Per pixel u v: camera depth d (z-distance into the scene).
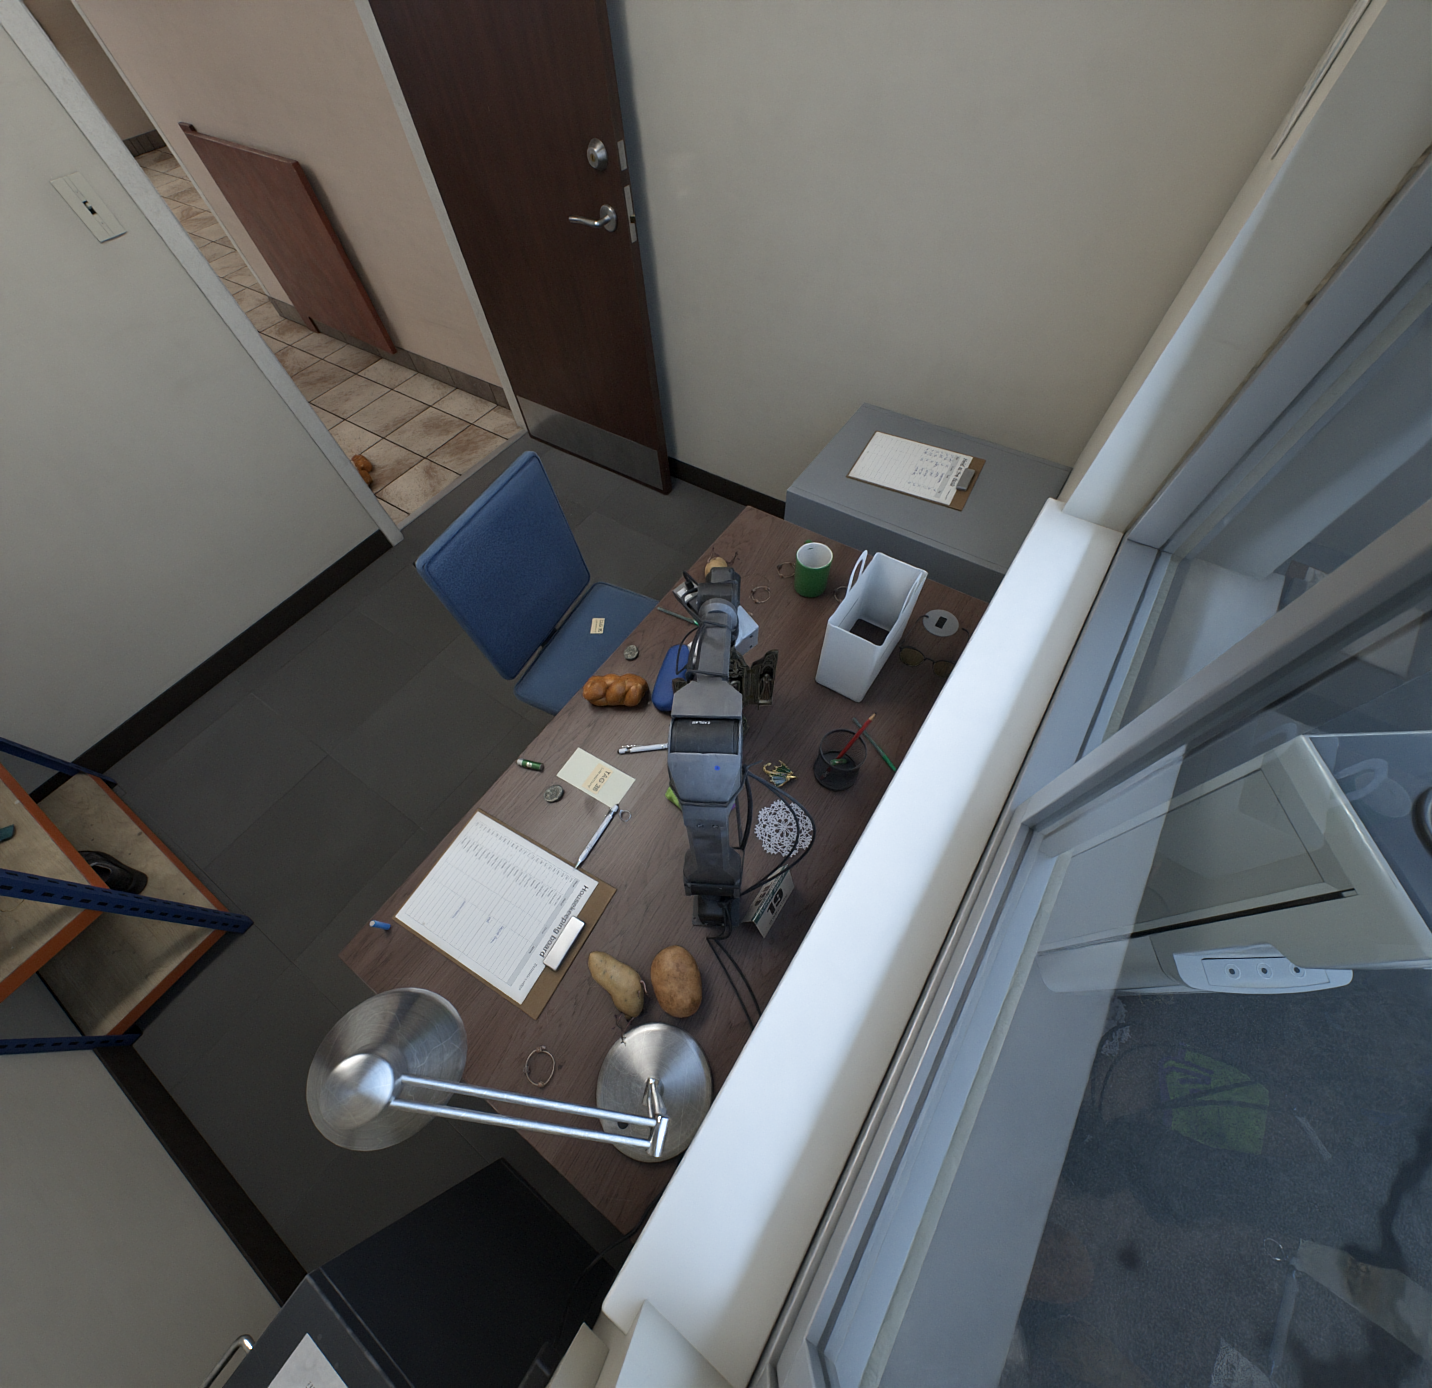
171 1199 1.207
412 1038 0.490
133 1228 1.104
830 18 1.185
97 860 1.607
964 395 1.604
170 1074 1.466
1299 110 0.665
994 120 1.162
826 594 1.223
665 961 0.806
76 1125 1.213
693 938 0.881
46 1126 1.169
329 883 1.702
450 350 2.831
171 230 1.472
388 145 2.084
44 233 1.317
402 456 2.764
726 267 1.713
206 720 2.025
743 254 1.655
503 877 0.939
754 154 1.448
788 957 0.860
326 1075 0.466
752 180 1.496
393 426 2.897
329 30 1.864
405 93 1.731
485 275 2.120
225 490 1.847
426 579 1.139
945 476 1.437
